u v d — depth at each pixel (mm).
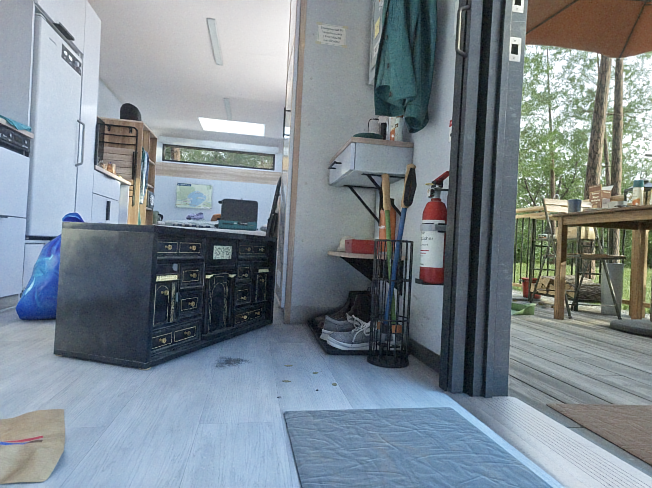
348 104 2201
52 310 1928
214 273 1664
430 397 1161
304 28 2158
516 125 1203
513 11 1201
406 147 1728
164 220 6683
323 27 2178
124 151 4550
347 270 2198
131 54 4012
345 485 701
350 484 705
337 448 827
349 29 2203
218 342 1639
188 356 1442
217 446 821
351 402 1089
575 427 1020
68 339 1361
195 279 1544
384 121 2103
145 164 4782
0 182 2001
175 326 1444
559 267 2840
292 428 906
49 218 2467
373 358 1465
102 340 1318
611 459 856
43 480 683
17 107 2236
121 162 4548
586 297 3392
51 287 1908
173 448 805
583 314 3187
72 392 1067
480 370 1181
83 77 2856
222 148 6844
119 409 975
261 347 1618
